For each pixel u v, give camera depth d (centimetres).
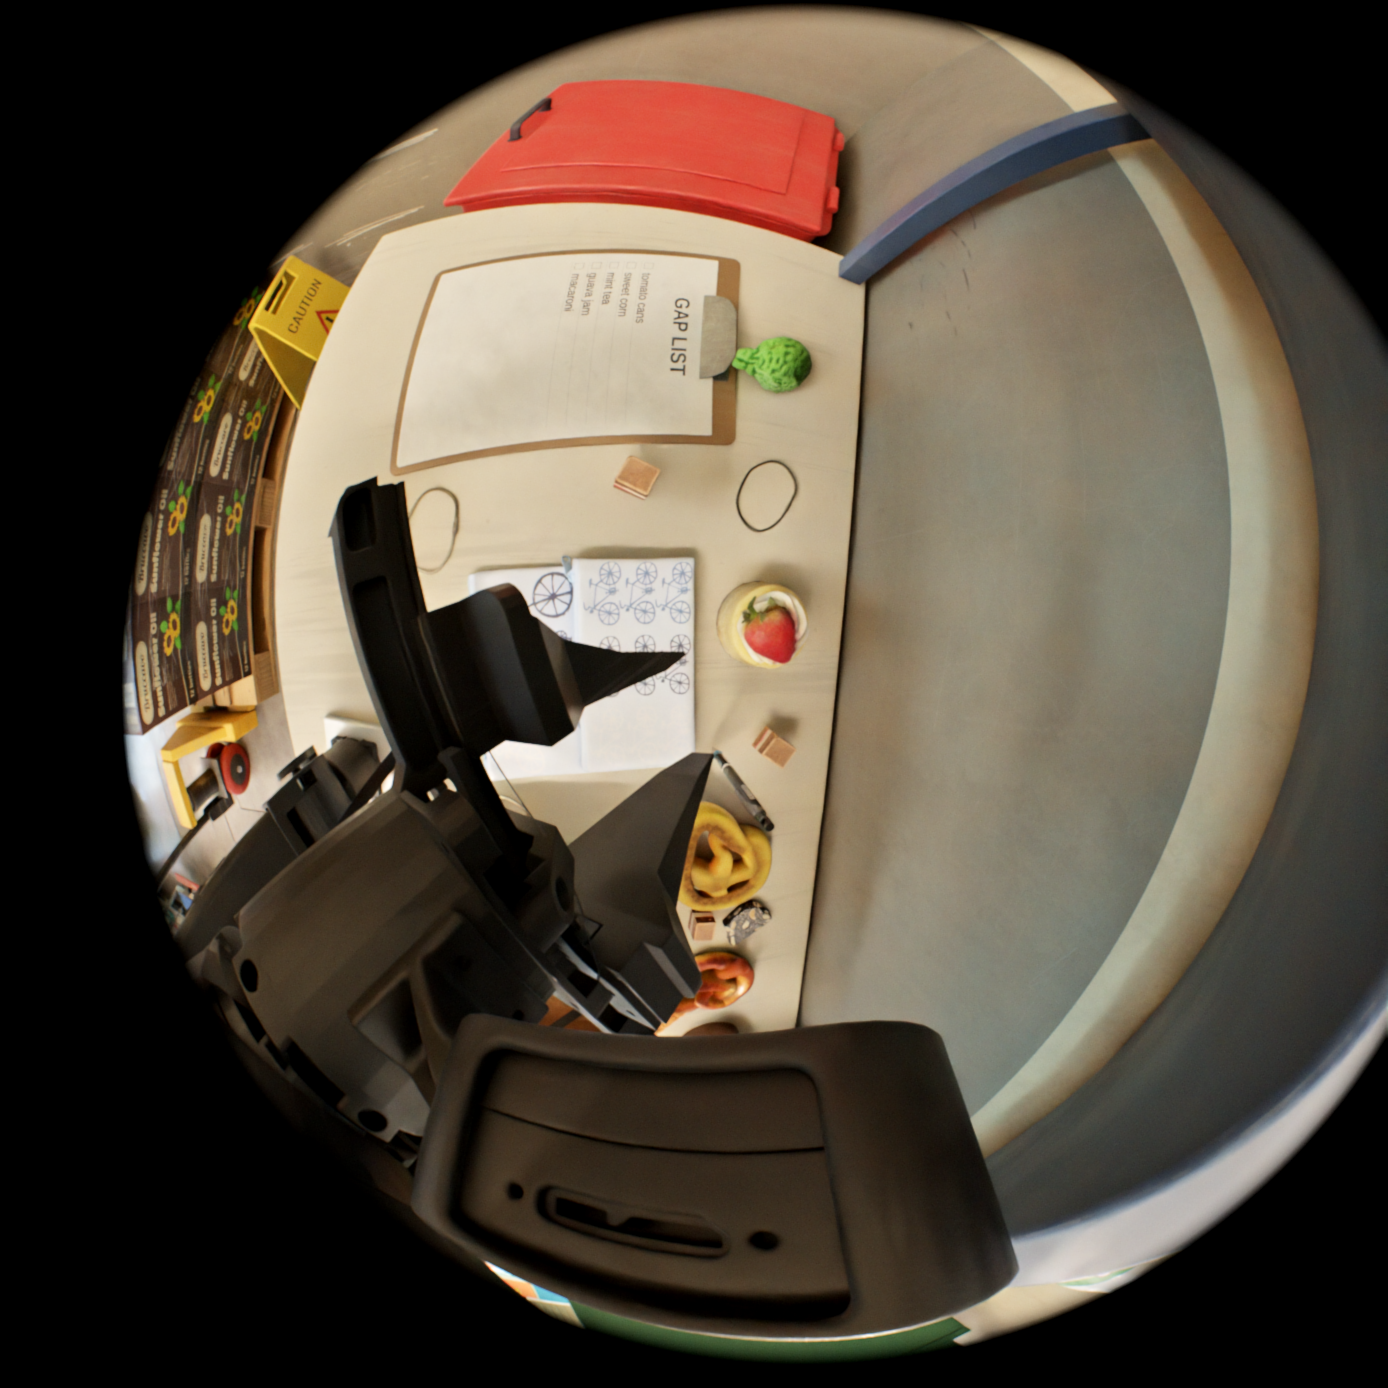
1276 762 10.3
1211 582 13.4
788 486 36.8
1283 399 6.6
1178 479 14.0
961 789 30.0
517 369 22.5
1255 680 11.6
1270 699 10.8
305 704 19.0
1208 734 14.0
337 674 20.9
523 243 17.2
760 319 30.6
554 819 33.8
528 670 5.9
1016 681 25.5
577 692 8.2
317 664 19.4
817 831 48.1
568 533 29.3
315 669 19.3
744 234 26.3
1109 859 18.7
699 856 41.7
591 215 18.8
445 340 17.8
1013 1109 19.8
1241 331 6.8
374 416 17.0
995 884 26.4
